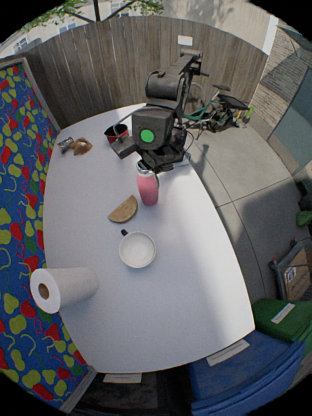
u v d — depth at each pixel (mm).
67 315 341
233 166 1607
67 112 1231
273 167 1657
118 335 327
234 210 1359
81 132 751
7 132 248
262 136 1975
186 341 316
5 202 270
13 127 281
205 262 444
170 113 185
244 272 1092
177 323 354
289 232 1223
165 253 460
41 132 547
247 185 1492
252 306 882
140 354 289
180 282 419
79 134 743
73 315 346
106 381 218
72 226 496
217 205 1383
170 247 468
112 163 618
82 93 1084
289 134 1305
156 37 586
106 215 515
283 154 1644
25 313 177
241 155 1706
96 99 1262
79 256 449
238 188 1471
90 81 973
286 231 1232
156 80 157
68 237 477
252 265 1113
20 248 303
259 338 318
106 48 605
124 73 1035
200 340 314
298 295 683
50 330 227
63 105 1101
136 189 559
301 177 1384
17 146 338
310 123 746
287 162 1617
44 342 157
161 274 431
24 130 373
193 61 244
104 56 707
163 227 497
